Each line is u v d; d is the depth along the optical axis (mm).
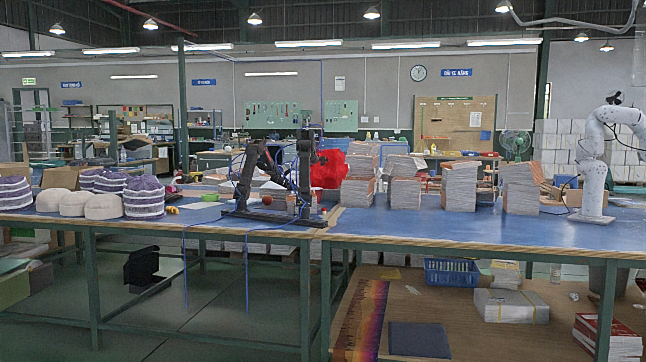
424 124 8866
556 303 2644
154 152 9534
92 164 4543
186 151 7471
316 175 2925
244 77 9679
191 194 3097
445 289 2861
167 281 3083
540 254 1844
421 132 8849
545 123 8742
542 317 2355
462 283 2878
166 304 3033
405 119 9038
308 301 2100
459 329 2307
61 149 10840
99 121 10528
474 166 2493
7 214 2422
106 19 18762
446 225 2194
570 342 2173
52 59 10690
